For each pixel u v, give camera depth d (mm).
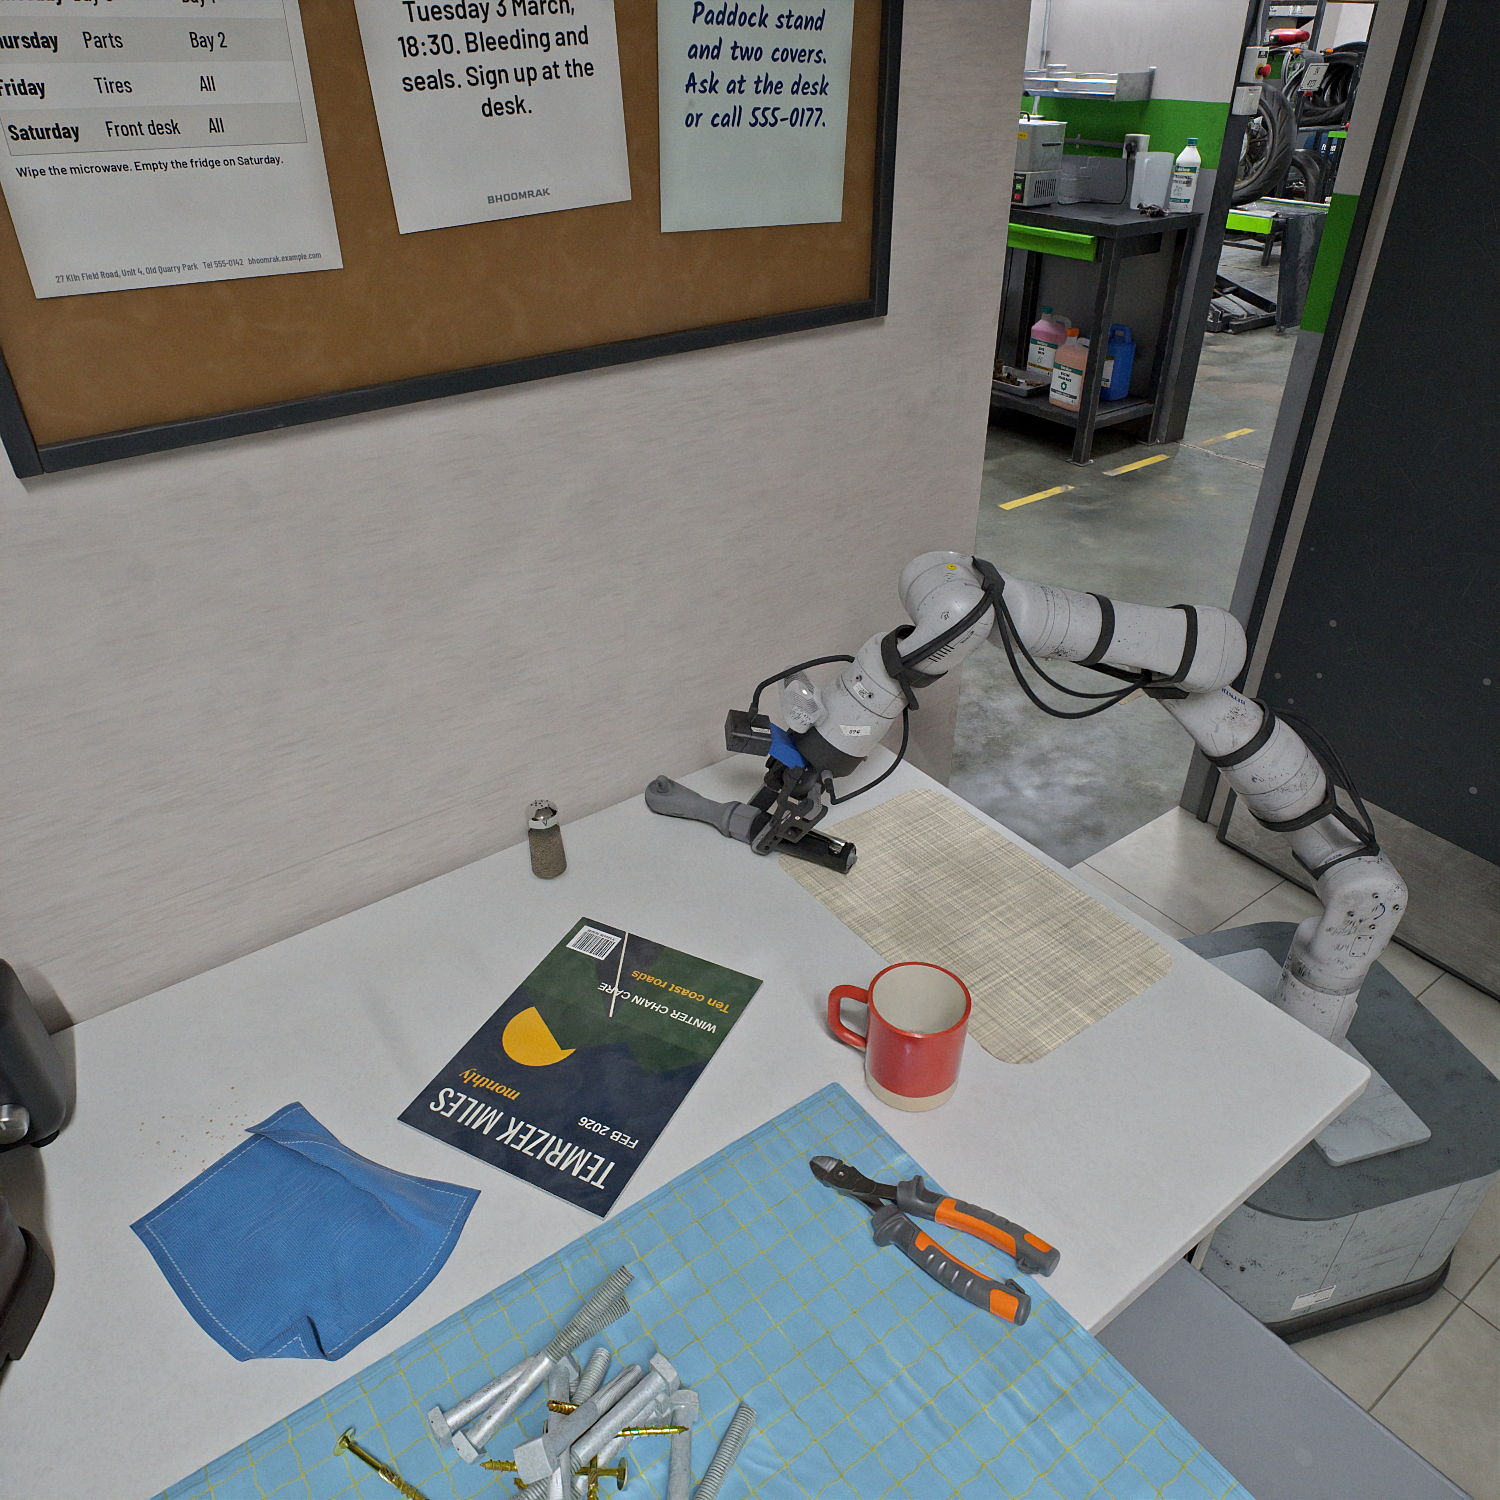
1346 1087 904
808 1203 819
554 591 1086
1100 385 4183
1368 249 1746
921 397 1262
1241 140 3977
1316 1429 925
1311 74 5633
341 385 873
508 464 996
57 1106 852
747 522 1192
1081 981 1005
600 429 1035
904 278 1169
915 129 1092
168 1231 803
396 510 953
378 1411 696
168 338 787
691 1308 752
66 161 705
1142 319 4436
